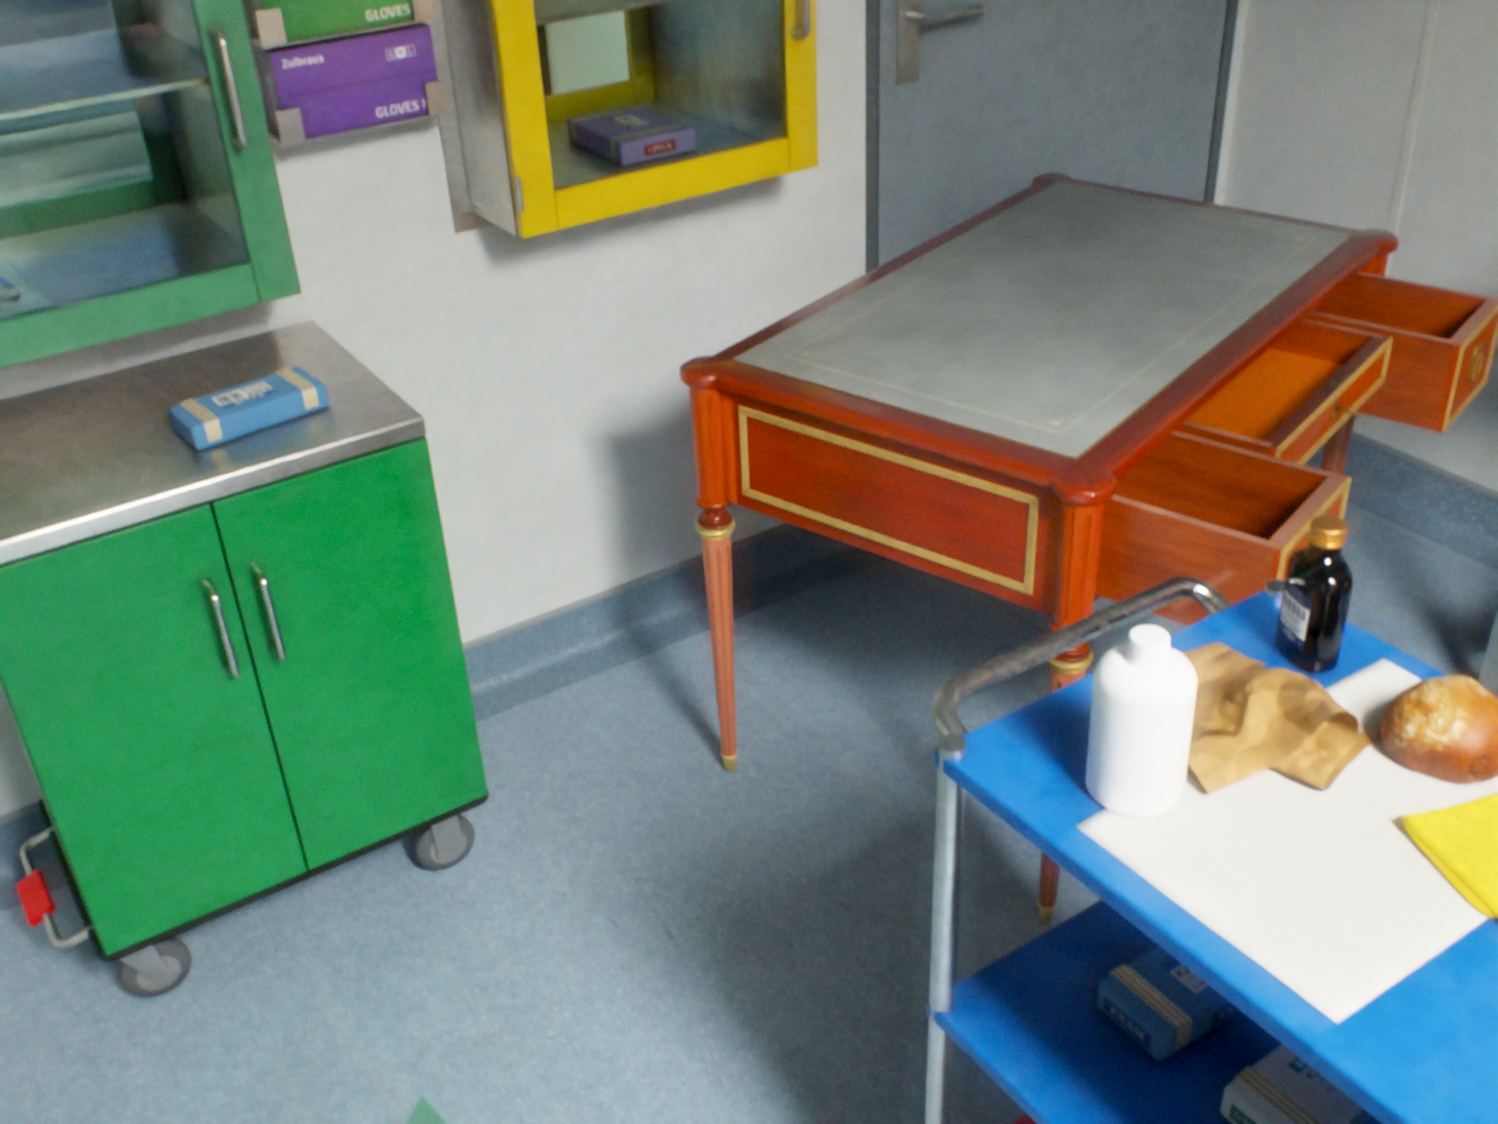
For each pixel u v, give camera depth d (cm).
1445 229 297.5
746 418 218.9
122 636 188.4
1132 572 193.3
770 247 276.7
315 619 202.9
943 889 134.2
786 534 309.7
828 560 316.5
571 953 224.0
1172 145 325.1
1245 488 201.4
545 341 258.6
